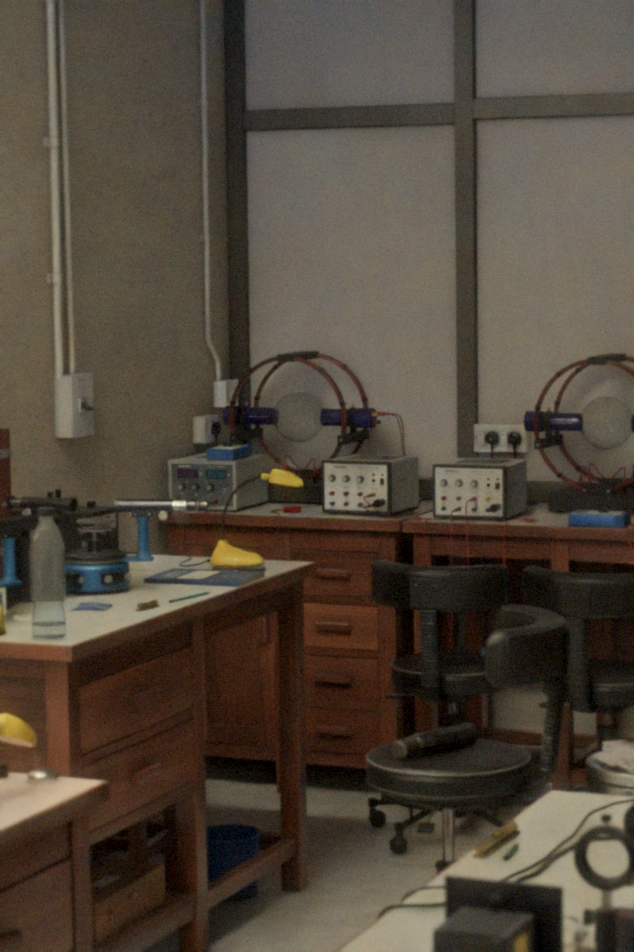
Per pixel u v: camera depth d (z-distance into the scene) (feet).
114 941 17.537
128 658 17.592
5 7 21.505
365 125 25.277
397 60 25.152
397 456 24.383
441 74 24.977
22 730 12.180
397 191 25.298
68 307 22.677
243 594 19.222
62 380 22.485
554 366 24.814
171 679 18.242
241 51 25.752
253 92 25.832
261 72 25.772
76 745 16.841
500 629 17.494
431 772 16.586
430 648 21.630
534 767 23.292
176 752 18.359
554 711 16.900
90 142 23.066
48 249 22.359
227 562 20.278
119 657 17.458
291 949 19.062
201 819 18.796
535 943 7.152
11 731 12.136
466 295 25.024
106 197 23.403
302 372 25.936
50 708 16.767
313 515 23.980
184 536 24.495
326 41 25.443
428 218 25.193
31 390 22.136
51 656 16.627
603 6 24.230
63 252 22.629
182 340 25.067
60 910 12.197
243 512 24.314
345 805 23.815
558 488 24.842
